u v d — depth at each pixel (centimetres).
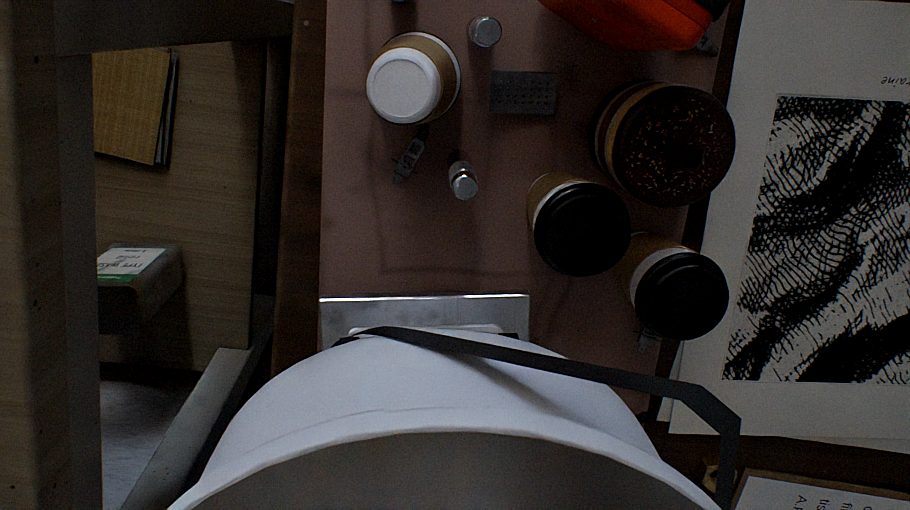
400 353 10.4
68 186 42.1
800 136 54.4
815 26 51.8
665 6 35.9
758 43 52.1
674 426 62.6
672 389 7.6
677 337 48.0
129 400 103.7
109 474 87.5
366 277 57.2
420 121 44.1
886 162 55.4
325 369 10.5
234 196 95.4
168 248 95.6
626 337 59.8
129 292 81.9
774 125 54.1
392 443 6.0
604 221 45.1
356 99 52.6
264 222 119.4
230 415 92.9
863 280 58.6
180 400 105.6
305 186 54.7
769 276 58.2
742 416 62.5
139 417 100.0
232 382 93.7
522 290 57.3
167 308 100.3
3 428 33.6
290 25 103.2
